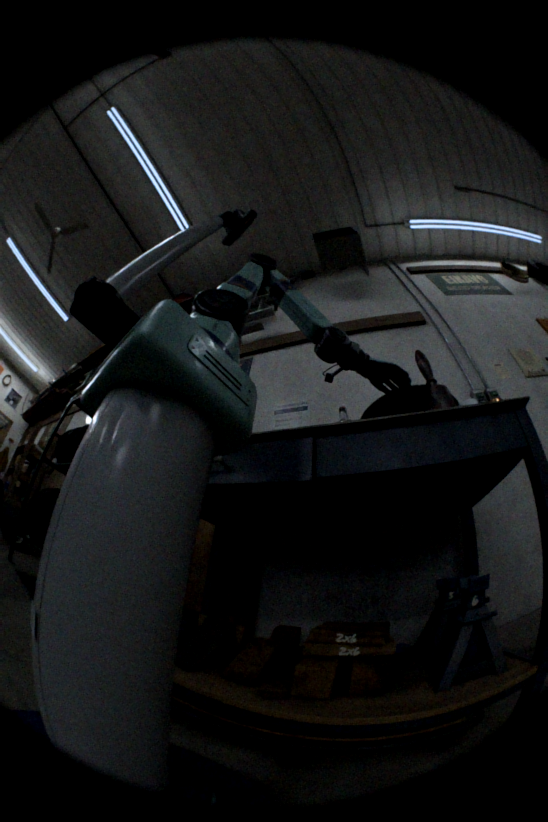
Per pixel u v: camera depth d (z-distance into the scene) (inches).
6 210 41.76
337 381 57.87
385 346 58.69
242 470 22.33
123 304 10.10
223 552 42.86
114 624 4.81
